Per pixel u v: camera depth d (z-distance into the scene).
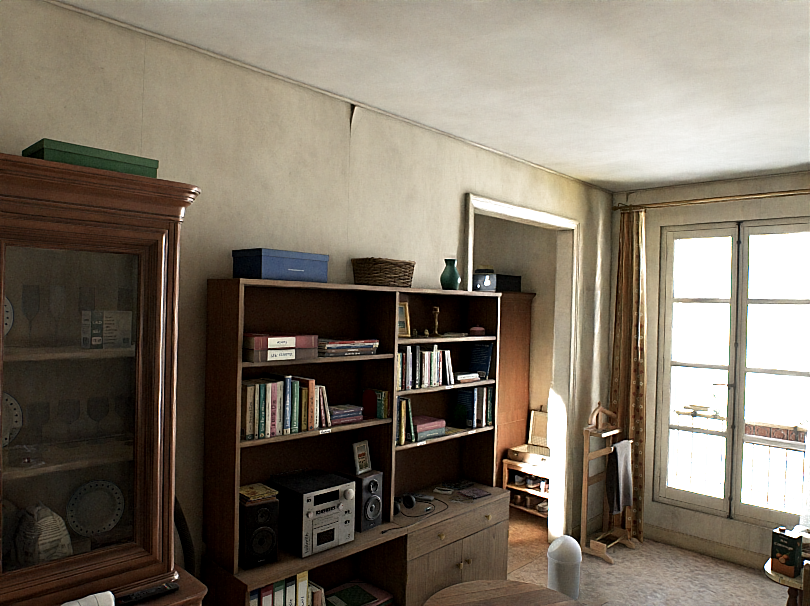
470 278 3.534
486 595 2.788
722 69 2.345
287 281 2.294
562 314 4.482
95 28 2.018
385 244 3.045
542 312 5.379
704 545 4.344
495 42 2.183
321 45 2.247
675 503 4.544
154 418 1.813
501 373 5.113
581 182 4.515
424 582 2.760
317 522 2.356
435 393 3.317
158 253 1.813
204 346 2.341
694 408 4.767
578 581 3.642
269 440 2.264
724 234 4.330
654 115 2.941
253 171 2.484
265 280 2.223
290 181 2.619
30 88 1.881
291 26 2.094
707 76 2.423
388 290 2.686
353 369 2.878
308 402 2.412
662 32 2.052
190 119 2.278
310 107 2.688
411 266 2.840
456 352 3.443
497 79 2.543
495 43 2.191
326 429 2.463
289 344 2.277
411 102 2.867
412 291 2.800
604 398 4.881
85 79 2.001
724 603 3.594
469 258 3.496
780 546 2.364
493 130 3.287
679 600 3.632
